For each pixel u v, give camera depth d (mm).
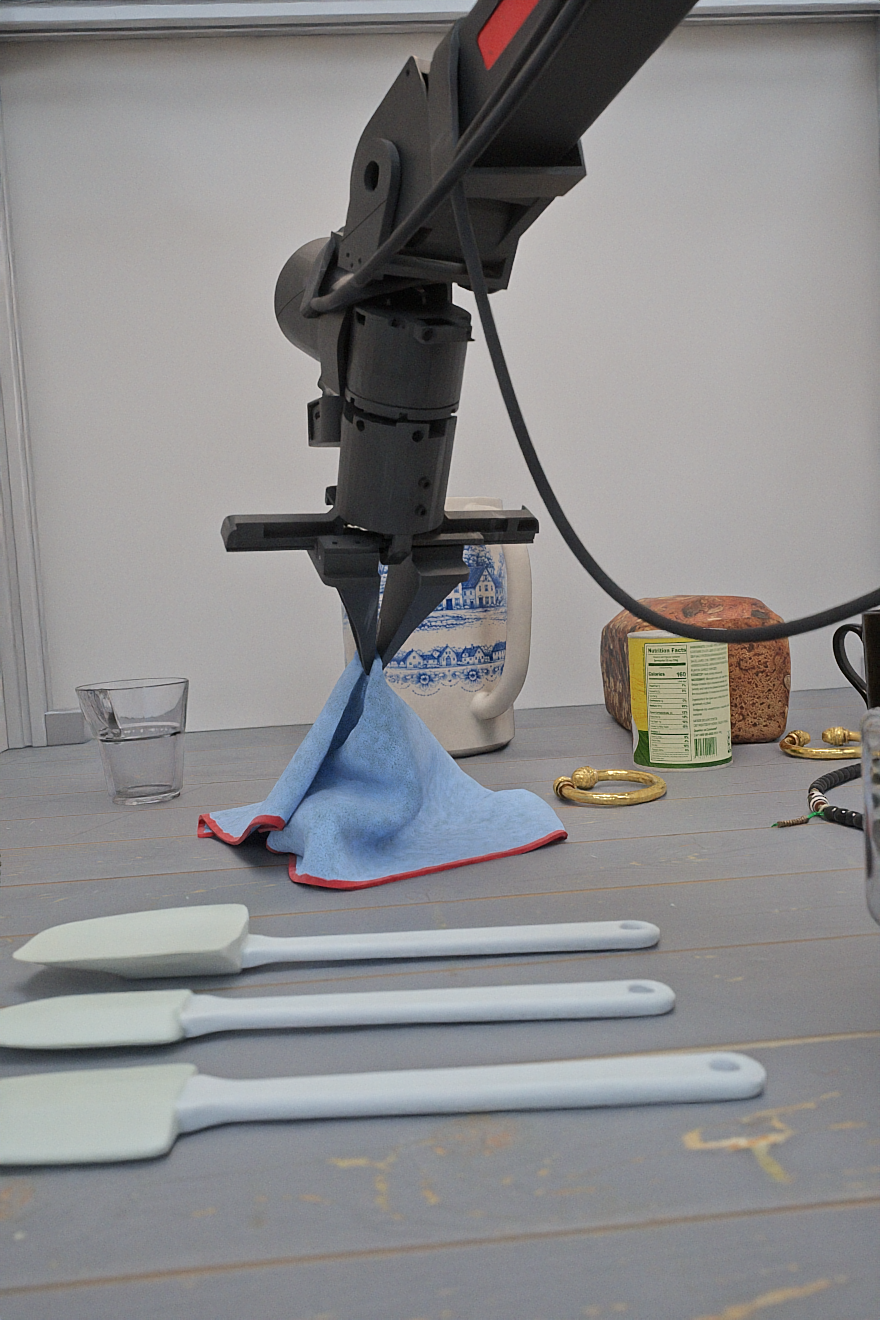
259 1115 311
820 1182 268
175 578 1197
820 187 1221
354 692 633
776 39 1206
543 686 1236
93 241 1167
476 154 370
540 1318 225
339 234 529
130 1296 240
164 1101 310
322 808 570
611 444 1223
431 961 439
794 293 1227
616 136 1200
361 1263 247
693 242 1214
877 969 403
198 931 448
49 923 522
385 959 444
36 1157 293
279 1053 361
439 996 380
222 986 425
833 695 1199
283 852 620
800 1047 342
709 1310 224
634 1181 273
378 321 498
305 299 529
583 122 441
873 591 360
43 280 1166
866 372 1239
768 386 1232
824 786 704
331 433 598
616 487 1227
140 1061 361
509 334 1206
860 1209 256
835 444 1242
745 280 1222
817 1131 292
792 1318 220
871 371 1239
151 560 1194
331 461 1201
